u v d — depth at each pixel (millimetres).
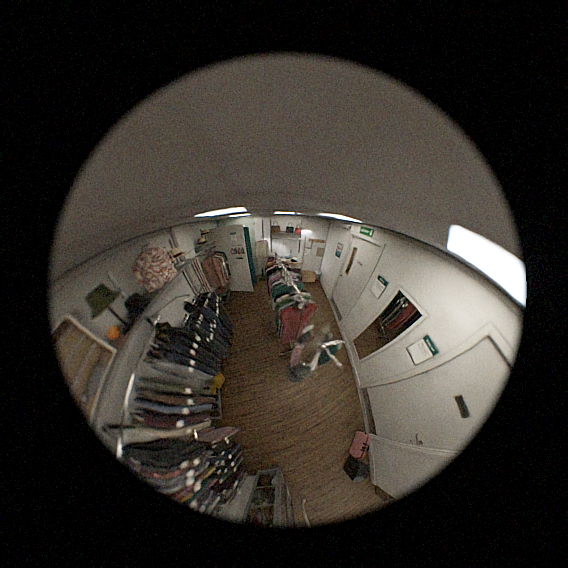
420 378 373
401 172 55
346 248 2062
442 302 348
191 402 380
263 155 102
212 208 591
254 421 857
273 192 386
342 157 85
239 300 2963
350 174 131
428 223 154
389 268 1015
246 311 2653
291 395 1240
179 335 683
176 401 279
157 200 124
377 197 199
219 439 361
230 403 1024
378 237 1141
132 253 381
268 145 76
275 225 2770
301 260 3386
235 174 165
